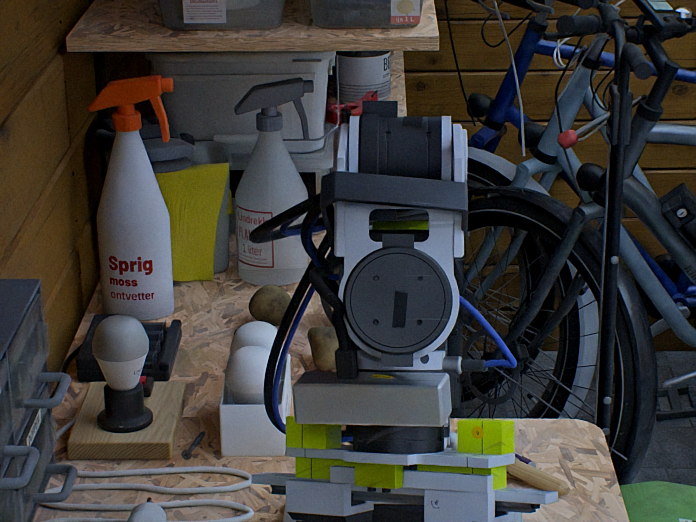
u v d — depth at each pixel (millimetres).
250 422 1694
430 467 985
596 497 1621
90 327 1953
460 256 954
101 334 1688
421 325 907
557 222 3220
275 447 1704
